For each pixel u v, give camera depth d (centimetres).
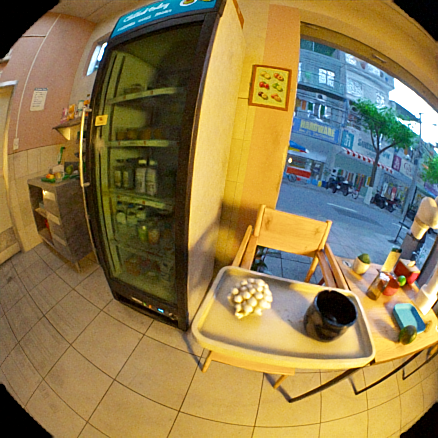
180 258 70.0
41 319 60.2
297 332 32.9
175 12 29.0
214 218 108.4
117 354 69.3
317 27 64.4
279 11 54.1
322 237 72.4
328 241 261.6
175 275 74.8
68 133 132.8
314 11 44.7
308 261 199.5
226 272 50.7
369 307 43.5
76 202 105.5
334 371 69.8
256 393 62.2
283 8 51.2
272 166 109.6
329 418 36.3
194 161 58.2
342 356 24.9
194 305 103.1
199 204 73.8
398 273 59.8
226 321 35.1
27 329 44.1
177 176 56.8
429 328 21.7
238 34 54.4
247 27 68.8
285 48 72.5
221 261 146.9
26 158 89.7
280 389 63.8
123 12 58.3
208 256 115.0
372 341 25.0
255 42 74.8
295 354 27.3
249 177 115.9
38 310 64.6
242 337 31.4
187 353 84.0
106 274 92.0
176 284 77.0
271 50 75.7
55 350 47.9
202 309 35.2
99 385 44.8
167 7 27.1
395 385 35.1
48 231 131.7
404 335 23.4
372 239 301.0
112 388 47.1
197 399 56.2
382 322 35.8
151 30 34.1
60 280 102.0
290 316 37.6
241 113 100.3
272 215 75.3
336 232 306.1
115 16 60.2
